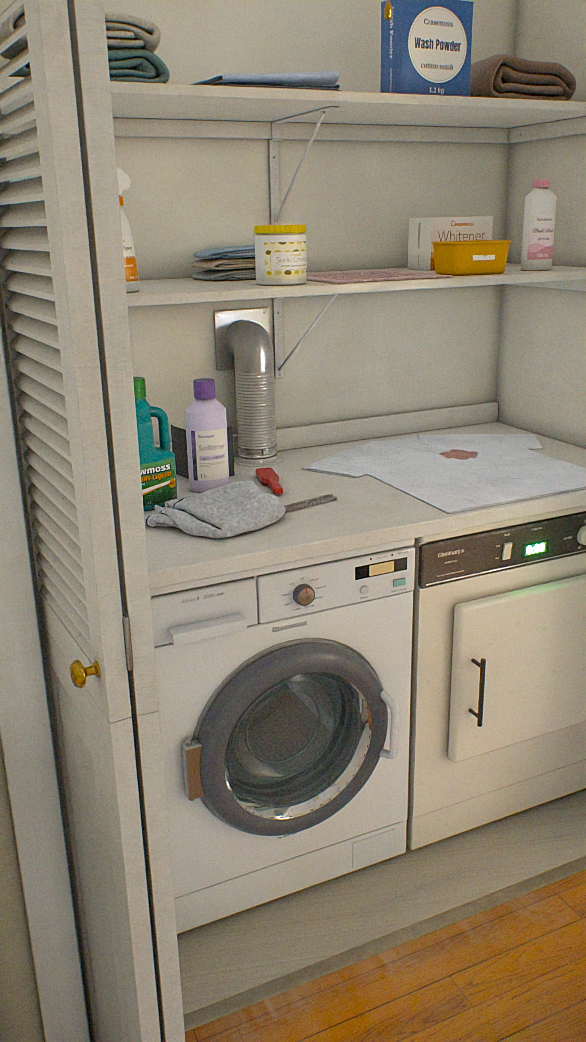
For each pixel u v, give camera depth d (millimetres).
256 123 2109
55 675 1332
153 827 1119
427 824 2131
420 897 2012
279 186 2200
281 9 2080
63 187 859
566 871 2077
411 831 2119
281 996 1763
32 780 1334
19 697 1287
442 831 2161
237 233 2188
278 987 1780
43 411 1101
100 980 1416
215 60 2050
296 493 2017
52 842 1379
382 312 2425
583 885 2037
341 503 1939
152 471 1894
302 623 1802
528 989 1767
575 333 2326
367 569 1827
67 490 1050
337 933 1916
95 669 1046
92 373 923
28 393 1136
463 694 2005
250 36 2068
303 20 2109
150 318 2156
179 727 1747
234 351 2196
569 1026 1684
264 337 2181
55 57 824
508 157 2455
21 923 1419
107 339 920
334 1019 1710
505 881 2055
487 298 2559
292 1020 1710
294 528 1788
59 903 1417
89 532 975
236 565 1652
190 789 1764
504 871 2086
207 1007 1739
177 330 2193
